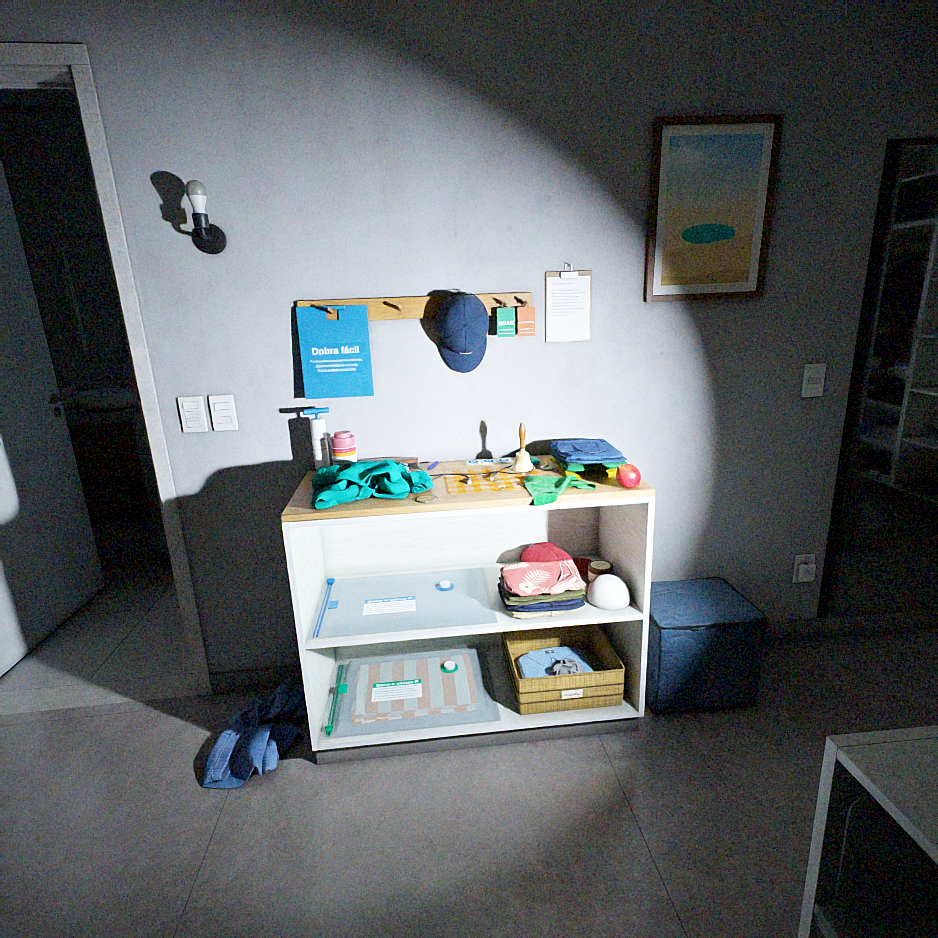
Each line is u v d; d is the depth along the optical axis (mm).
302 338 1934
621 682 1940
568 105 1849
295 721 2118
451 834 1646
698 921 1399
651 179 1920
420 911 1444
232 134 1780
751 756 1880
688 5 1808
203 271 1875
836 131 1951
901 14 1876
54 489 2846
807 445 2256
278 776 1874
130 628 2795
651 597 2152
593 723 1978
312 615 1891
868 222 2044
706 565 2358
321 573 2098
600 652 2184
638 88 1856
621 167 1914
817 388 2186
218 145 1784
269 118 1778
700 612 2033
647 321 2062
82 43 1684
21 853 1654
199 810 1762
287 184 1831
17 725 2168
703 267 2018
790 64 1882
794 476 2287
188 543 2118
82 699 2295
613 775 1824
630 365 2099
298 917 1444
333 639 1765
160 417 1980
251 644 2253
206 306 1905
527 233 1941
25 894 1538
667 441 2194
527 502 1691
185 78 1729
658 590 2191
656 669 2040
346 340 1949
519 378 2072
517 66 1805
